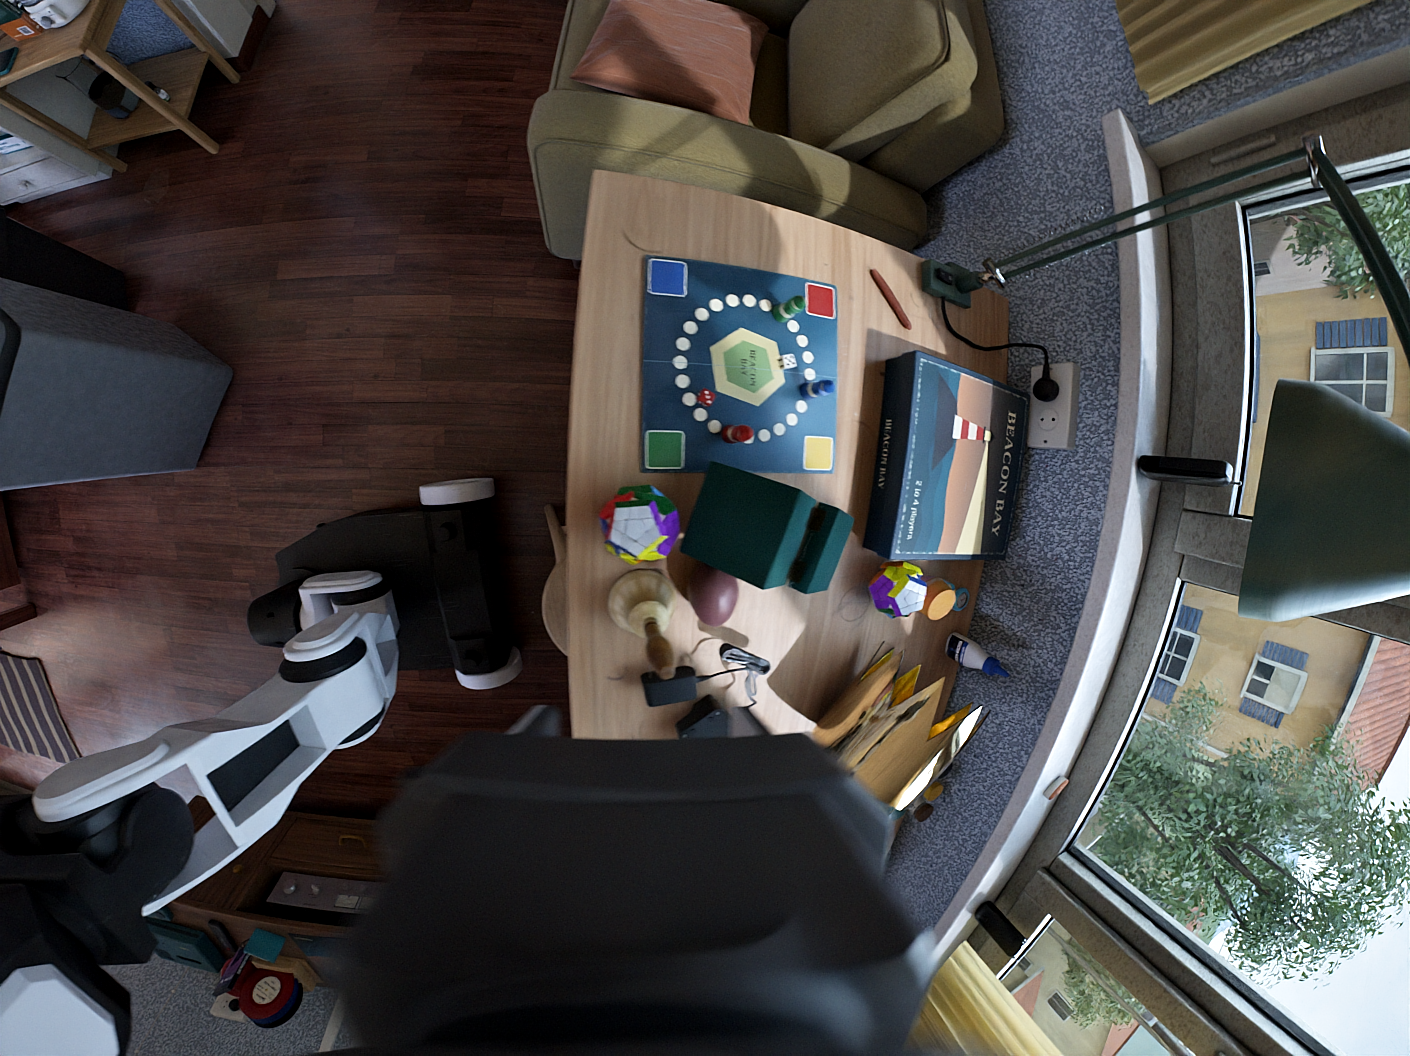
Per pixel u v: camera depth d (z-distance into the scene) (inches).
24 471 12.51
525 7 31.13
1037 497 20.67
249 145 26.38
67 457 16.00
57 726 26.62
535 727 4.70
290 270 31.77
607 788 2.71
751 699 18.76
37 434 12.88
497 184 36.28
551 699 48.71
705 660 19.57
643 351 16.12
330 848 34.08
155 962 17.77
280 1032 18.94
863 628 21.86
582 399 16.01
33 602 24.54
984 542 20.30
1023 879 18.96
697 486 17.88
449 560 35.81
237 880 25.17
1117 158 11.55
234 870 25.55
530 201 37.66
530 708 48.21
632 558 15.60
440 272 36.82
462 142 34.04
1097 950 12.17
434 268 36.55
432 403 39.35
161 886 6.81
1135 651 15.84
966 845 21.94
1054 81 14.24
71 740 27.77
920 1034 17.87
